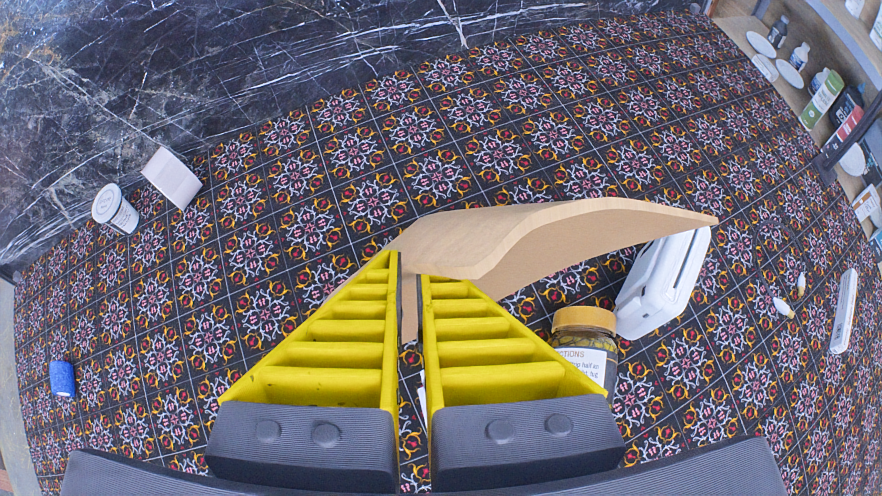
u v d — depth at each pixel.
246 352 0.475
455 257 0.101
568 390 0.076
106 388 0.454
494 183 0.550
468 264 0.097
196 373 0.465
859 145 0.748
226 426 0.059
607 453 0.059
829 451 0.345
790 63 0.946
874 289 0.435
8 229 0.447
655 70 0.631
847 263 0.463
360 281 0.109
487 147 0.574
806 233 0.493
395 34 0.578
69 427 0.423
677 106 0.597
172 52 0.429
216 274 0.519
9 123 0.316
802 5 0.822
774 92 0.617
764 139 0.568
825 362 0.407
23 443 1.018
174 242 0.543
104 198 0.493
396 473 0.066
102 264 0.537
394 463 0.062
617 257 0.500
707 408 0.413
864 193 0.680
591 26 0.680
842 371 0.394
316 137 0.598
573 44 0.658
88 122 0.429
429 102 0.612
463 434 0.061
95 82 0.387
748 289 0.468
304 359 0.082
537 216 0.111
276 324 0.488
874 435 0.320
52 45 0.292
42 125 0.371
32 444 0.398
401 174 0.563
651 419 0.417
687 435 0.403
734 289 0.470
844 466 0.322
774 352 0.428
